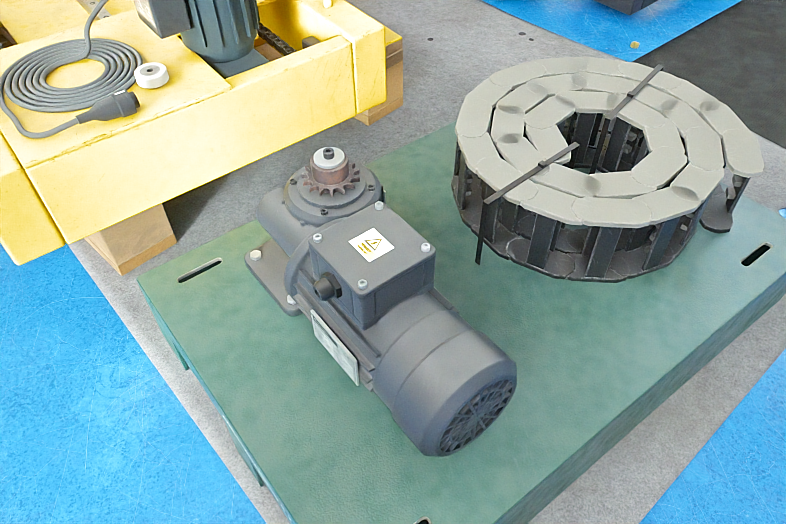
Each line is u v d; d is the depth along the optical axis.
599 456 0.749
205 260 0.819
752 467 0.756
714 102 0.869
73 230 0.796
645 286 0.785
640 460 0.759
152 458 0.768
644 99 0.876
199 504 0.730
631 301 0.769
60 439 0.785
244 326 0.748
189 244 1.004
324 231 0.619
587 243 0.791
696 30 1.443
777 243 0.833
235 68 0.865
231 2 0.818
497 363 0.570
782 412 0.804
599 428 0.657
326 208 0.722
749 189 1.082
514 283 0.789
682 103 0.868
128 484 0.746
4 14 1.082
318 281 0.597
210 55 0.866
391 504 0.606
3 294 0.941
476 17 1.496
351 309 0.603
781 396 0.819
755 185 1.089
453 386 0.551
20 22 1.064
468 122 0.842
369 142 1.178
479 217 0.858
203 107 0.809
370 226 0.624
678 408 0.806
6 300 0.934
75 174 0.754
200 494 0.738
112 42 0.878
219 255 0.825
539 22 1.482
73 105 0.774
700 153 0.794
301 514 0.600
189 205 1.065
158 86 0.808
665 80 0.905
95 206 0.796
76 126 0.757
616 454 0.765
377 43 0.929
